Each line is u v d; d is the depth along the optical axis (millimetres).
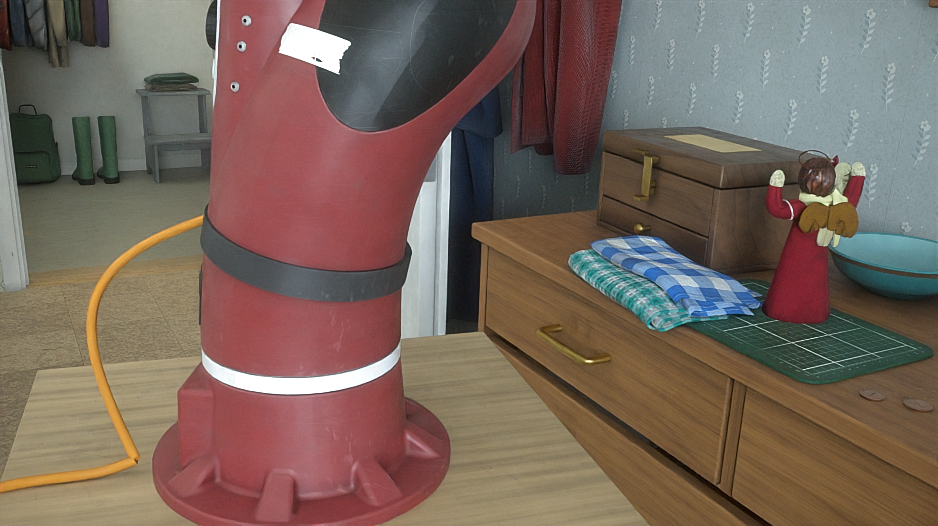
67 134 5272
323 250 523
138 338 3004
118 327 3090
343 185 507
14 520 560
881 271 959
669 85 1515
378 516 566
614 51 1585
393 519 575
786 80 1293
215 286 557
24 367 2758
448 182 1311
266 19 514
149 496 591
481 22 507
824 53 1230
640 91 1583
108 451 644
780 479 806
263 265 525
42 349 2892
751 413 829
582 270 1011
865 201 1199
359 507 569
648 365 956
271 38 517
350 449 581
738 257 1057
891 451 685
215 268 554
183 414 588
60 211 4525
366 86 486
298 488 574
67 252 3880
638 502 1000
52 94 5174
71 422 683
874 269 963
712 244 1037
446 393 752
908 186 1140
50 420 685
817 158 880
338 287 535
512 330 1208
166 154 5570
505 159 2027
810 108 1261
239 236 531
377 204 524
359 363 572
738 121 1385
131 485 603
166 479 593
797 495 790
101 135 5048
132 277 3595
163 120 5504
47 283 3479
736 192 1027
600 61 1565
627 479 1014
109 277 658
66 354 2860
